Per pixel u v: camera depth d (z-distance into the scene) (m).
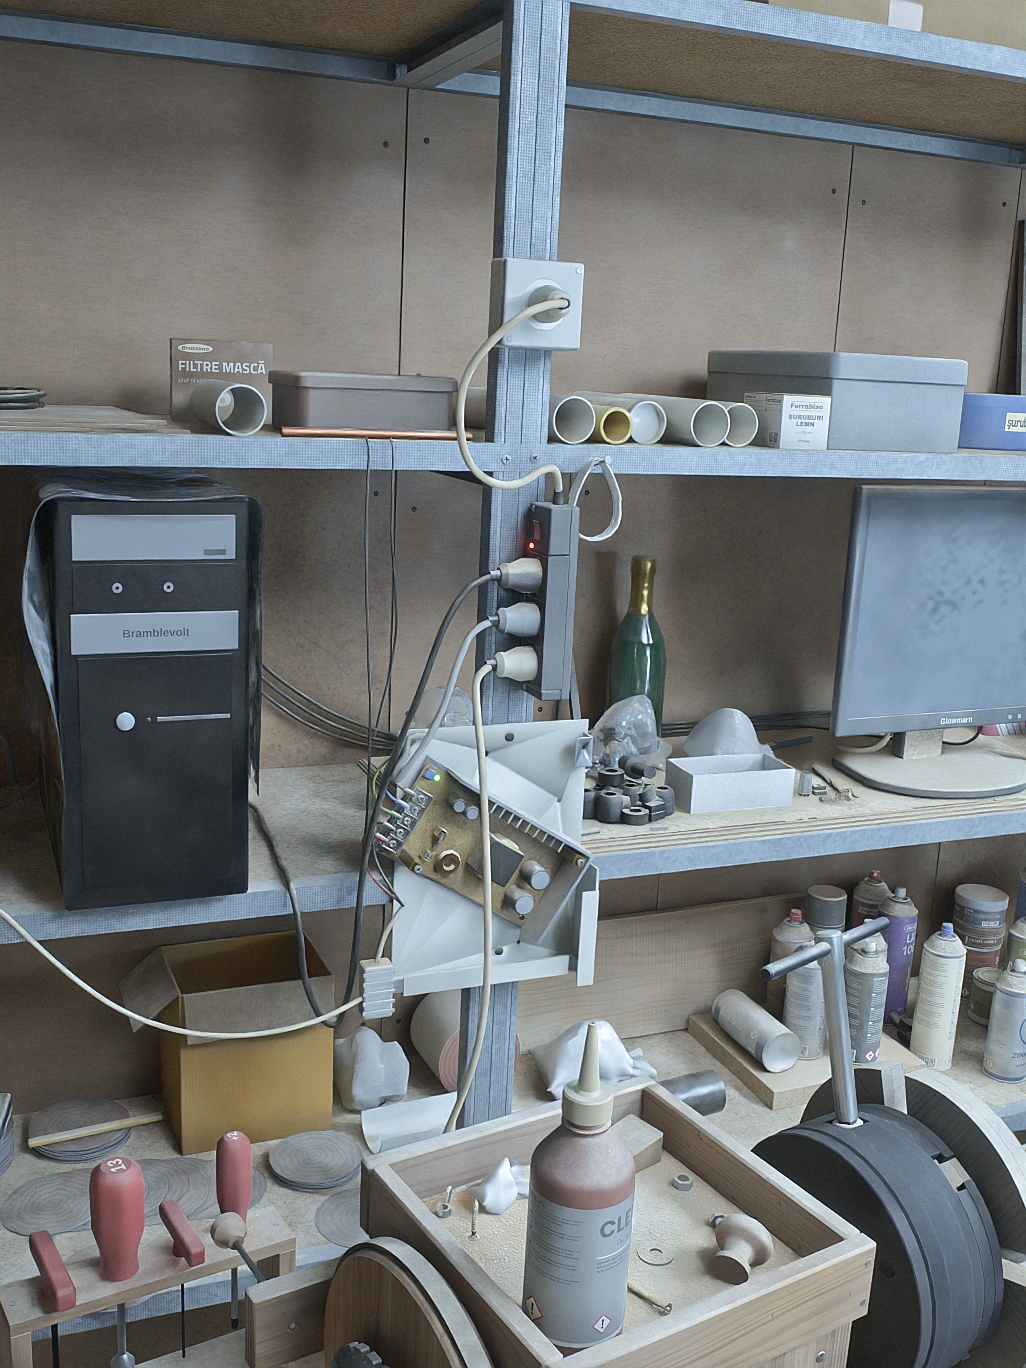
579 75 1.711
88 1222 1.580
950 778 1.832
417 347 1.776
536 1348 0.741
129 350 1.642
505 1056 1.579
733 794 1.699
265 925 1.881
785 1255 0.887
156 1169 1.686
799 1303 0.816
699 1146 0.970
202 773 1.334
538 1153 0.768
